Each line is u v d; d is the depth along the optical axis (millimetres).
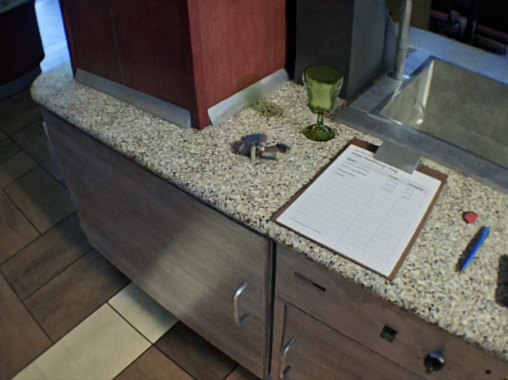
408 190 728
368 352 735
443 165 788
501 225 649
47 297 1610
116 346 1440
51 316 1533
